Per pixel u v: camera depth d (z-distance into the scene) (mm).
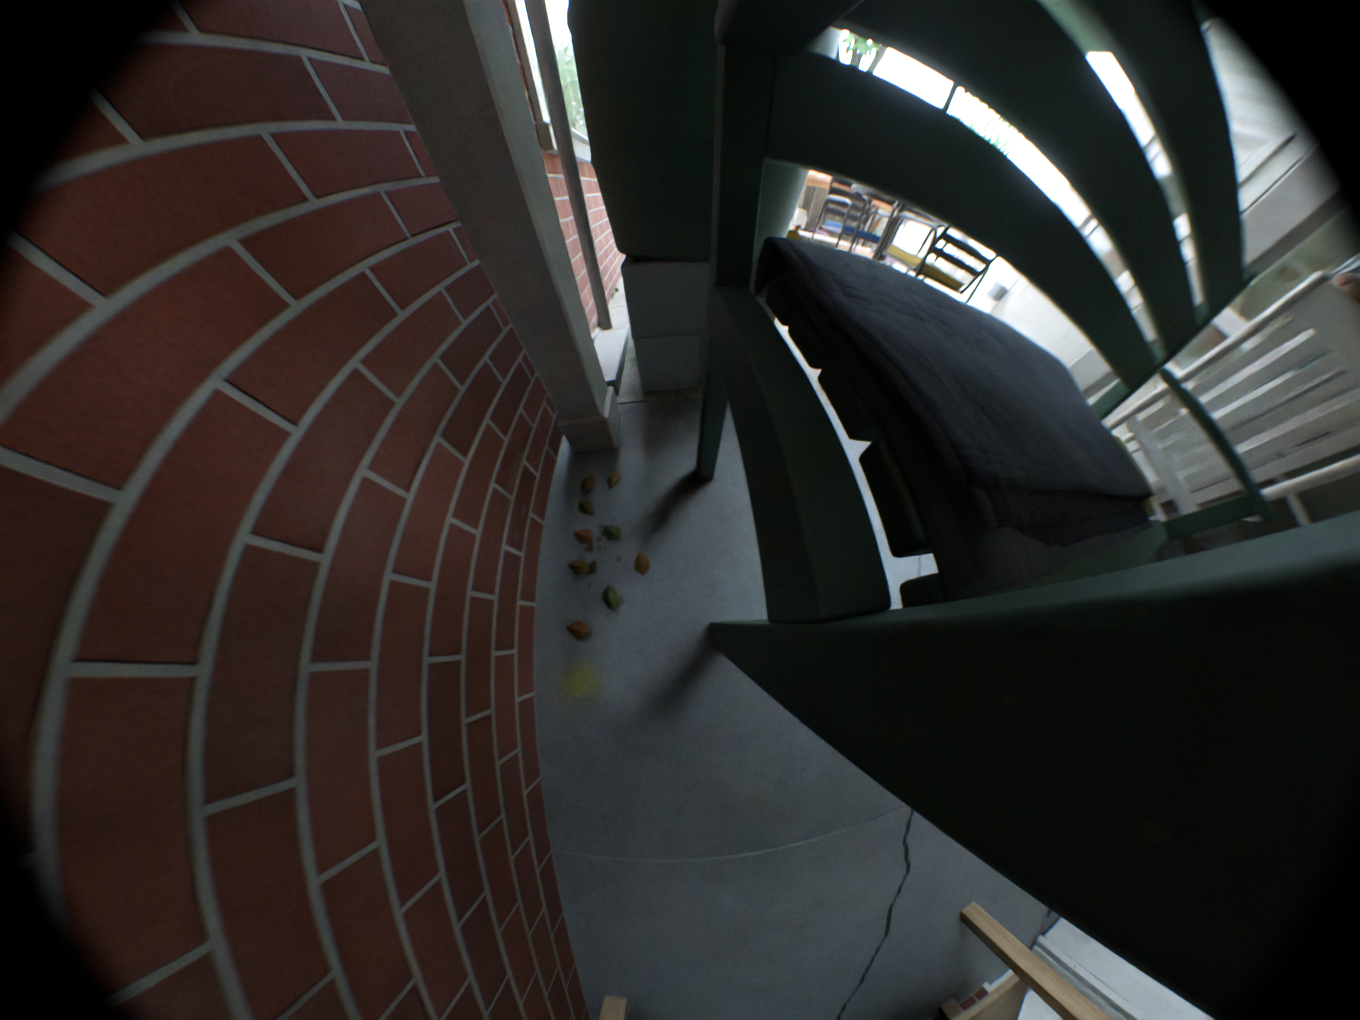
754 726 410
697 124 121
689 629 481
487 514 356
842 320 98
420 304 162
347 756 84
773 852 299
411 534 208
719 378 313
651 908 244
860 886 236
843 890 238
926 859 234
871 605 82
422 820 119
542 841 280
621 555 534
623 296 1063
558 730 401
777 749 390
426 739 170
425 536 229
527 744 354
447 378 239
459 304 220
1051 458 65
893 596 493
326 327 75
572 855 291
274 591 64
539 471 535
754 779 368
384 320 127
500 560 387
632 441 643
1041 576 63
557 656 456
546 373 393
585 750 388
